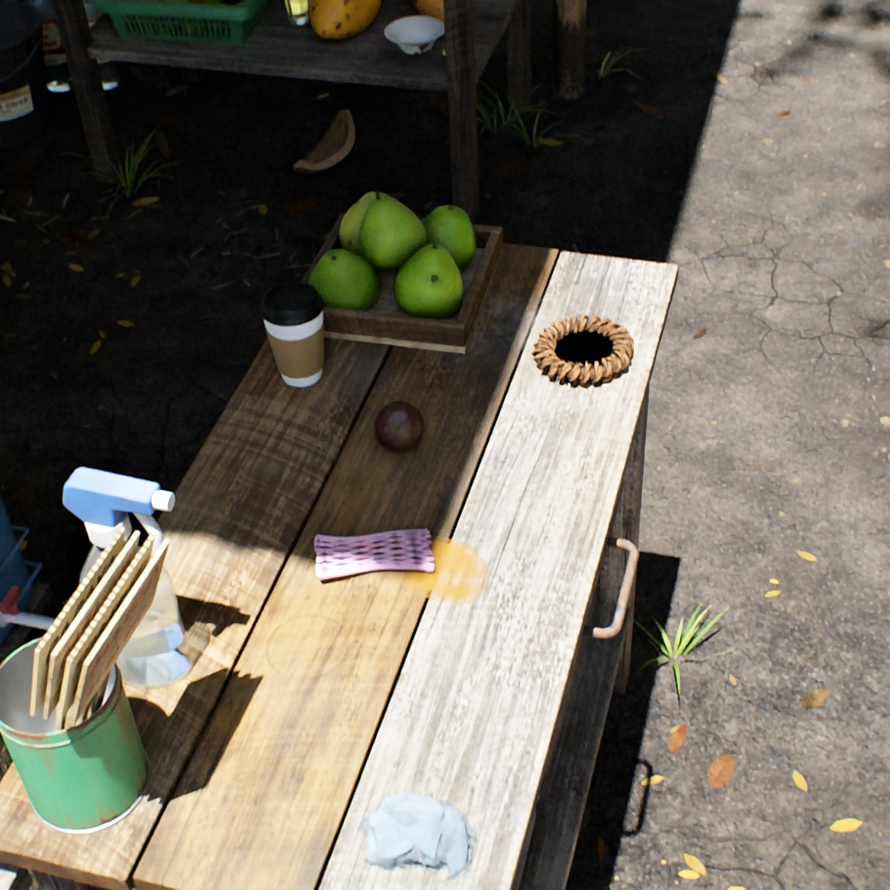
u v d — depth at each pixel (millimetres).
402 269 1527
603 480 1361
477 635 1224
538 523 1322
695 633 2157
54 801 1067
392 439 1362
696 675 2096
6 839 1095
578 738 1784
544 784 1735
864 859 1856
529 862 1656
